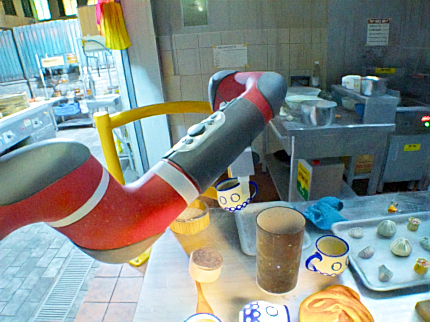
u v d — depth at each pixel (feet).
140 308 1.942
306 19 7.568
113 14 6.076
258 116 1.602
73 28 15.485
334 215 2.775
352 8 7.381
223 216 2.998
